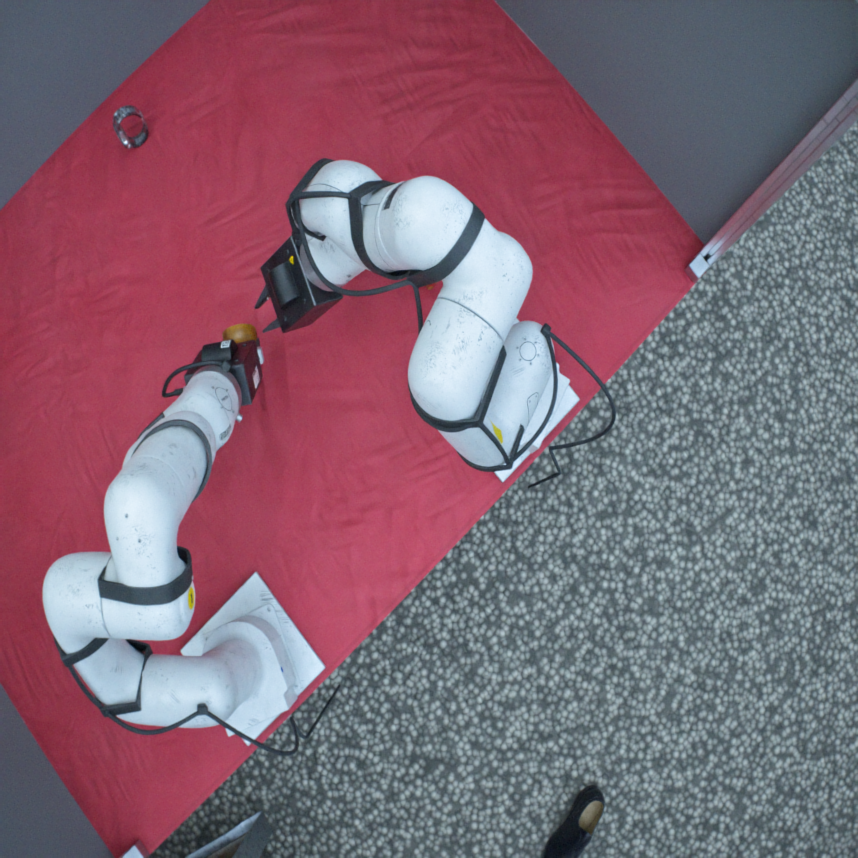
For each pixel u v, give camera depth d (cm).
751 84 85.5
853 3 64.1
